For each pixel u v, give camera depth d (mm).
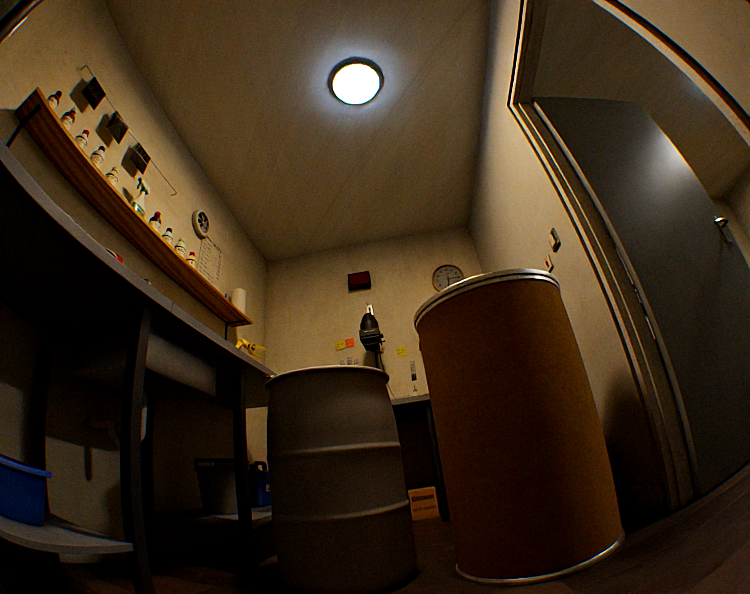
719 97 469
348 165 2527
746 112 402
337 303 3184
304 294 3259
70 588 372
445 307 1110
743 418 832
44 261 589
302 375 1097
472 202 3053
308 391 1062
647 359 1021
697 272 1116
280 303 3241
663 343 1009
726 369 928
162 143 1775
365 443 1013
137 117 1506
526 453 832
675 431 906
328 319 3121
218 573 976
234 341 2488
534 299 1031
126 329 896
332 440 983
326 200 2828
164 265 1677
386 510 939
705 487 758
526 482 801
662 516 781
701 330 1008
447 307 1105
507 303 1020
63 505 712
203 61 1567
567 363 954
